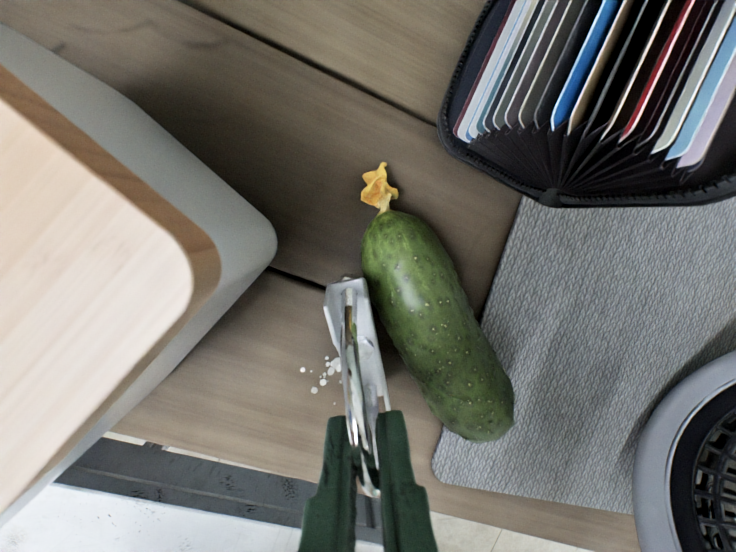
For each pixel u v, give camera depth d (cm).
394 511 8.8
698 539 16.3
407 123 17.5
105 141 7.8
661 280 20.8
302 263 17.9
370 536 27.5
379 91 17.1
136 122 12.0
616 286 20.5
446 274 15.0
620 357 21.3
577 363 21.0
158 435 18.4
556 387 21.0
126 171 7.0
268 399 18.9
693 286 21.2
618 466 22.7
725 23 10.9
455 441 20.7
